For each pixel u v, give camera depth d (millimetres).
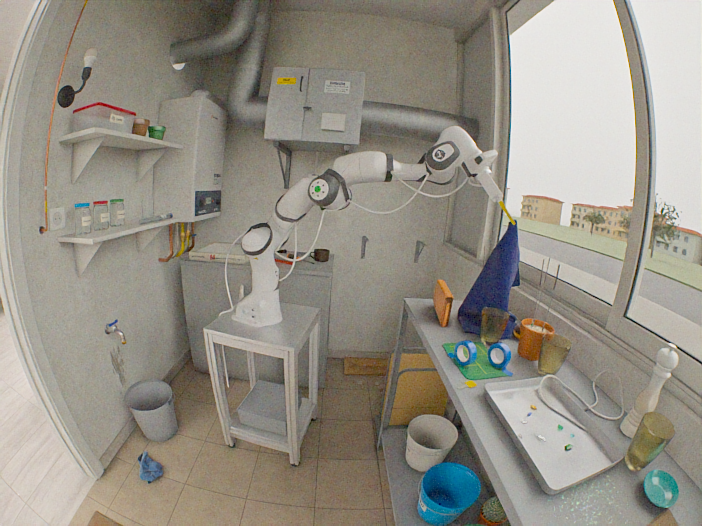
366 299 2092
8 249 440
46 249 633
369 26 1604
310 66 1671
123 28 703
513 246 798
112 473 774
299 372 1702
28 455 529
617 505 204
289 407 1054
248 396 1289
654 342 412
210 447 1158
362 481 1106
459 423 1330
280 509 901
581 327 682
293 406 1049
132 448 972
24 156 451
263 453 1202
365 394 1778
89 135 643
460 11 1359
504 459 369
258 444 1148
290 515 879
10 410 671
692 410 240
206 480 956
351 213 1938
